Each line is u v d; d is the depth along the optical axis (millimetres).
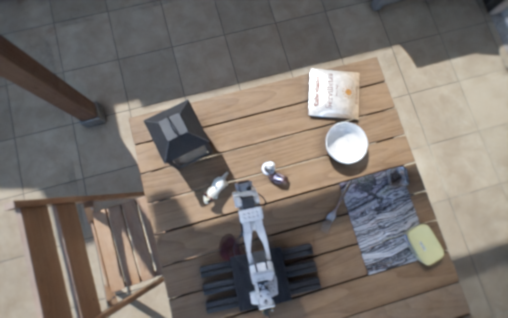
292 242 979
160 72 1844
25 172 1717
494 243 1734
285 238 981
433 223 1004
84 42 1861
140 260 1215
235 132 1035
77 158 1739
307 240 982
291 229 1035
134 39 1875
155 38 1880
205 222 981
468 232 1740
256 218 702
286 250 945
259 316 938
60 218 981
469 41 1946
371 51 1913
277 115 1050
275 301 913
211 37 1894
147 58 1856
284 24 1925
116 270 1206
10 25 1864
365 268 973
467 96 1882
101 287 1627
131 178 1730
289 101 1060
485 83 1900
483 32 1961
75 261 977
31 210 898
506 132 1850
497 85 1901
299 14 1940
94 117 1681
